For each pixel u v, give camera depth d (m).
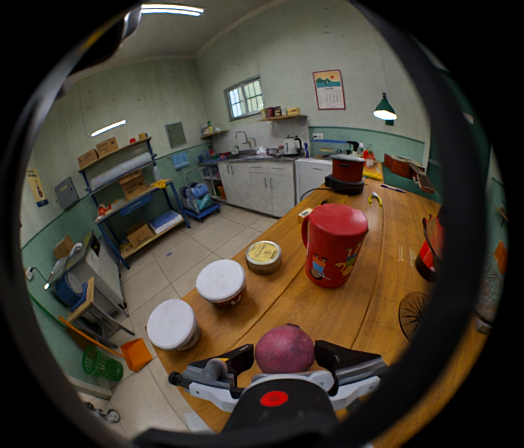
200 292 0.223
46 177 0.727
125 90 1.110
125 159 1.670
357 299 0.211
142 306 1.211
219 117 2.170
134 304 1.233
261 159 1.594
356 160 0.442
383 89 0.595
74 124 0.786
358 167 0.456
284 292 0.259
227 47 1.114
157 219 2.159
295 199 1.652
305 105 1.261
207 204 2.458
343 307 0.208
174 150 2.210
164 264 1.696
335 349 0.106
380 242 0.299
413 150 0.737
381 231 0.328
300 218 0.406
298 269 0.295
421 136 0.592
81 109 0.749
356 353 0.085
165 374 0.697
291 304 0.237
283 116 1.303
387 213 0.387
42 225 0.645
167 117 1.852
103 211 1.422
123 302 1.178
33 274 0.355
